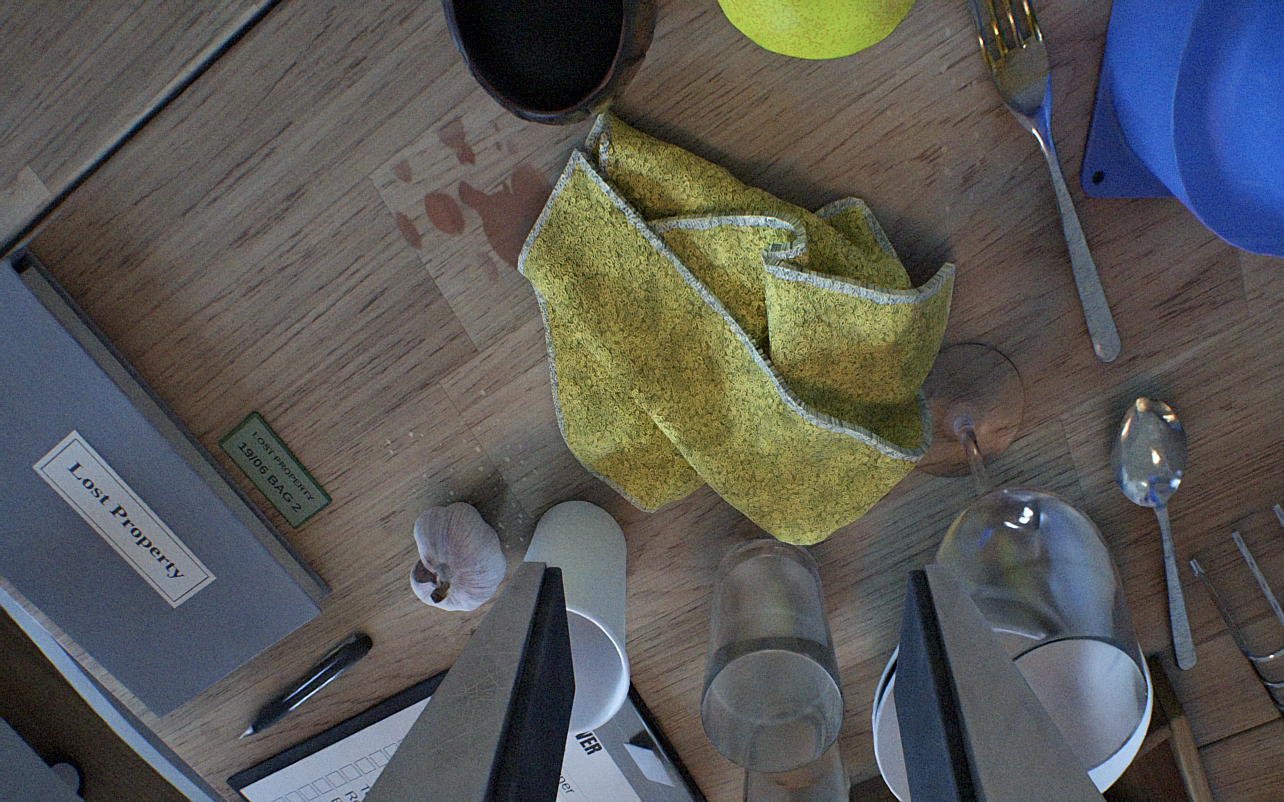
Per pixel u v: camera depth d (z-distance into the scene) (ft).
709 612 1.842
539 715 0.330
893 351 1.404
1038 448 1.624
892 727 1.707
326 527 1.760
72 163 1.412
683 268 1.394
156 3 1.292
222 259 1.485
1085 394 1.567
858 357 1.412
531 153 1.384
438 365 1.573
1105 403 1.575
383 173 1.406
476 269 1.482
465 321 1.530
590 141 1.357
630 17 1.109
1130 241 1.428
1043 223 1.418
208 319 1.541
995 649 0.327
